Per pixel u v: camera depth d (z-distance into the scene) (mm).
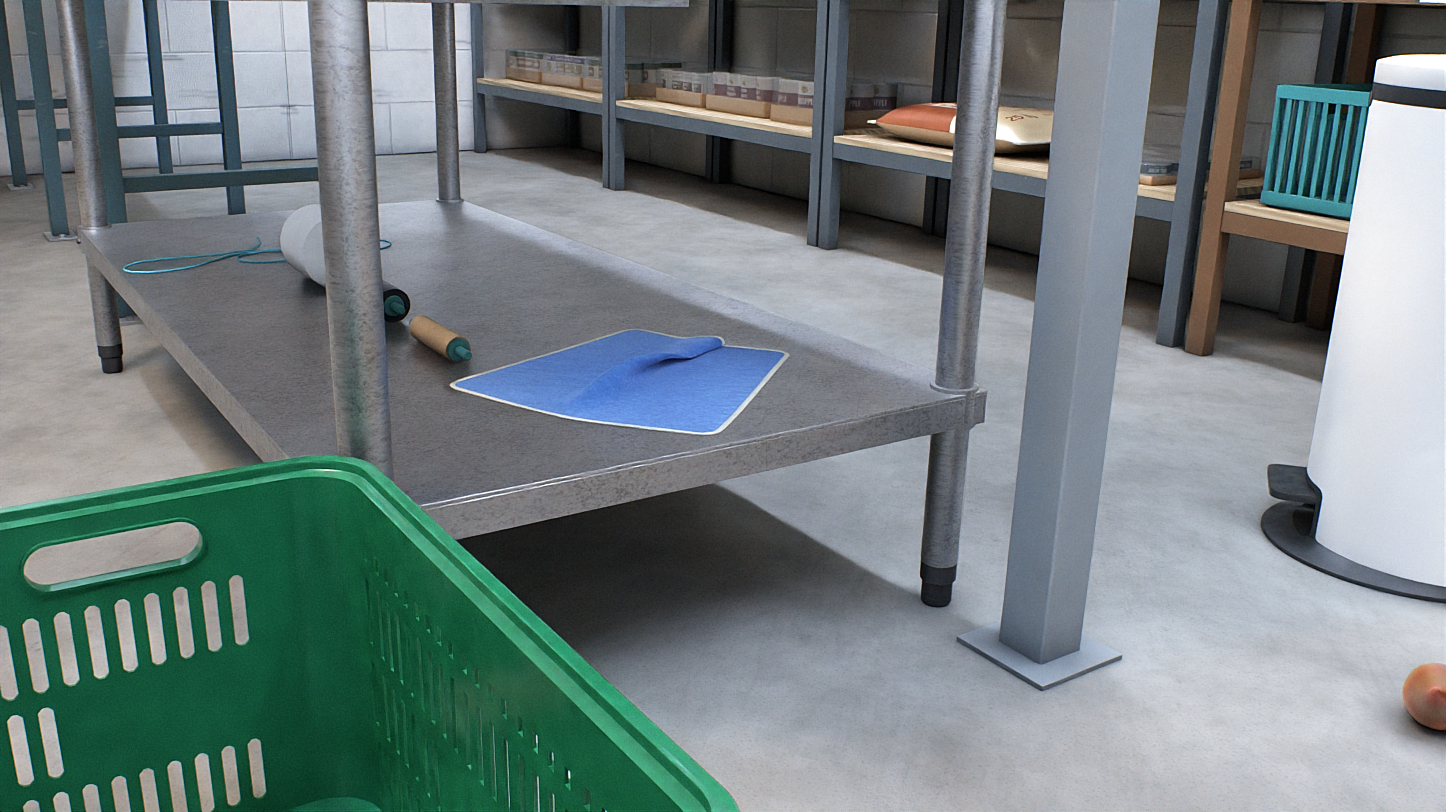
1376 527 1458
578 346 1437
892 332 2535
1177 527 1619
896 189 3770
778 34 4130
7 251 3086
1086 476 1218
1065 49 1117
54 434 1840
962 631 1337
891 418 1252
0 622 832
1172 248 2441
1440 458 1394
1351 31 2542
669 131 4779
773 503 1663
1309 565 1511
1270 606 1409
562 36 5310
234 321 1511
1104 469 1816
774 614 1364
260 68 4666
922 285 2961
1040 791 1066
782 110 3556
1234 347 2496
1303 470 1633
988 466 1816
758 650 1288
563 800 671
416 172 4566
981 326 2601
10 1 4153
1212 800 1058
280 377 1299
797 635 1320
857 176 3910
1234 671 1268
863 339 2476
